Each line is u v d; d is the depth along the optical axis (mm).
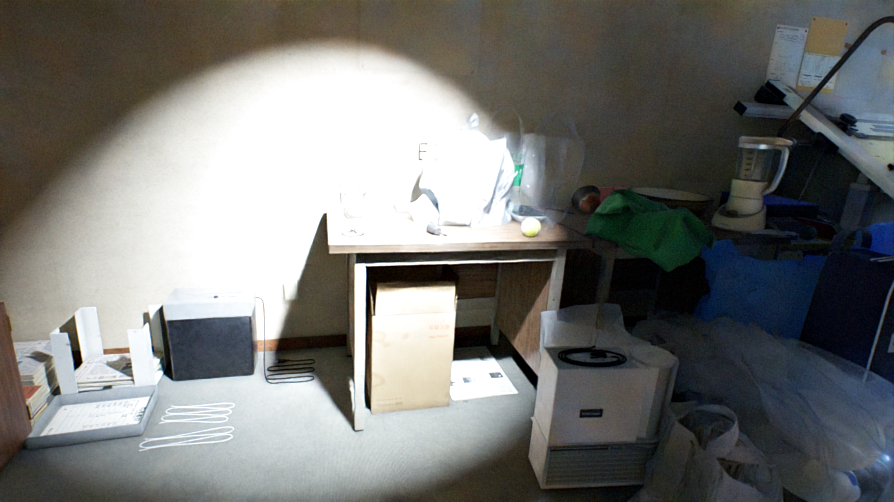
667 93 2337
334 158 2028
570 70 2180
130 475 1420
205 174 1919
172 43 1764
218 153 1909
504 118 2165
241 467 1480
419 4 1941
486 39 2047
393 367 1743
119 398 1768
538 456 1484
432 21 1971
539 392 1490
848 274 1423
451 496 1415
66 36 1677
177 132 1851
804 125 2603
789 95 2210
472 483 1470
